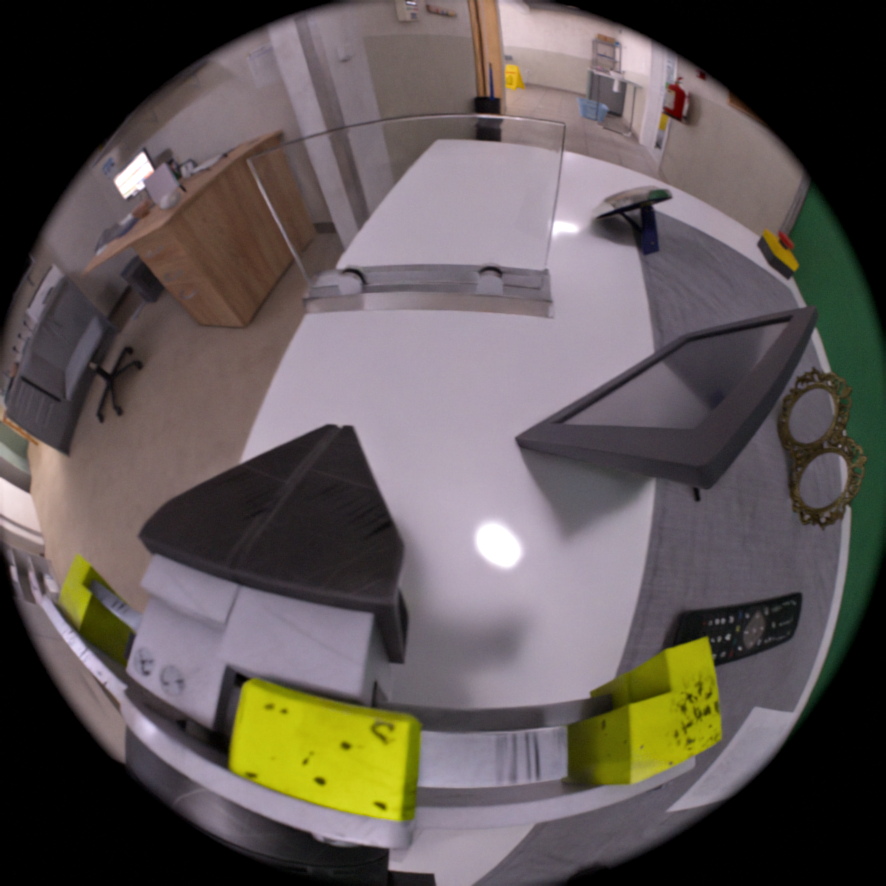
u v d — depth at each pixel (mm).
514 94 2849
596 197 341
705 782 92
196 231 808
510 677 184
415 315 281
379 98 738
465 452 238
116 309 1735
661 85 1020
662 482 216
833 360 215
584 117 2344
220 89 471
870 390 115
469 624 199
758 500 198
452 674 188
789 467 201
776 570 173
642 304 271
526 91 3025
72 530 1095
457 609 203
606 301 274
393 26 403
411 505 229
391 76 688
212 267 977
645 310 269
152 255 760
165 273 948
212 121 681
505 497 225
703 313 264
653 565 197
